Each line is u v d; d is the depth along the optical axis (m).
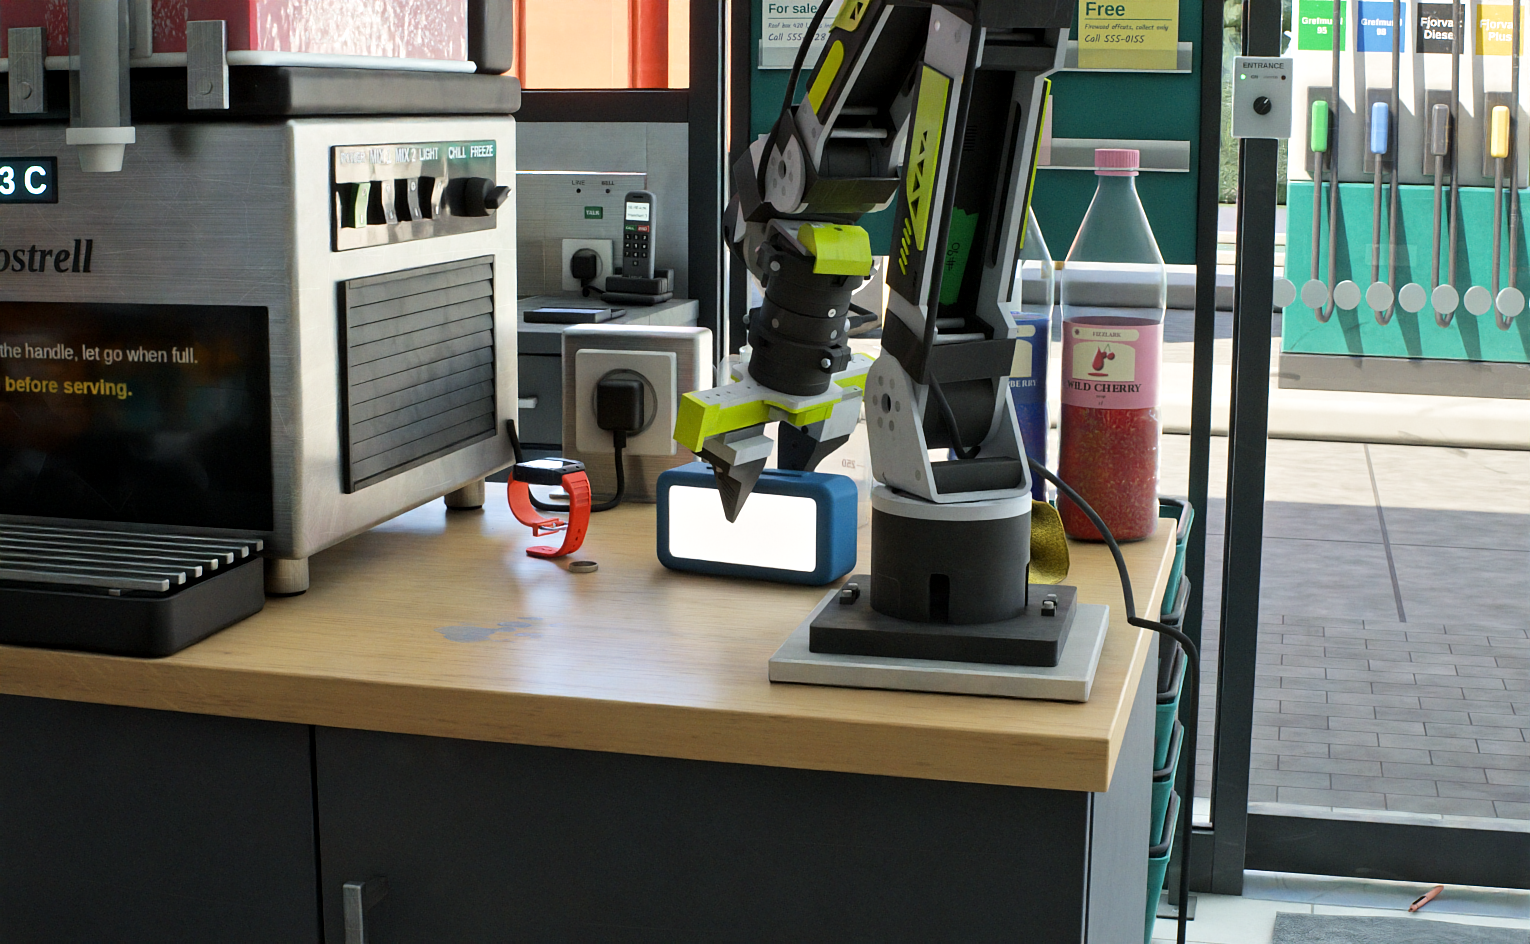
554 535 1.584
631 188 3.358
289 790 1.225
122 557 1.281
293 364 1.318
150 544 1.320
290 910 1.239
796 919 1.158
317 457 1.352
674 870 1.171
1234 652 3.237
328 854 1.226
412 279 1.480
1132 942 1.567
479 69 1.600
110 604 1.215
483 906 1.206
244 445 1.332
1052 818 1.111
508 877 1.198
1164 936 3.136
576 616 1.331
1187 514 2.924
